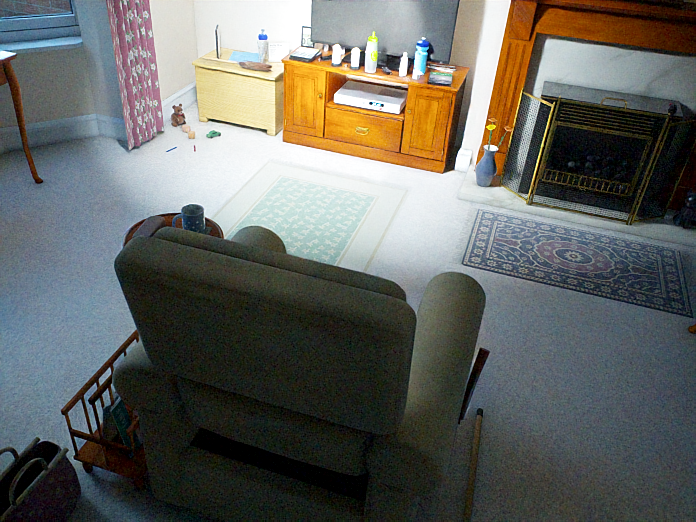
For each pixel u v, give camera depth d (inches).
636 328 114.85
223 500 74.33
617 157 146.77
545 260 130.51
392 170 159.86
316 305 49.66
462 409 77.37
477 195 147.89
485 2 153.00
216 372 59.65
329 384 54.86
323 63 155.67
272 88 164.24
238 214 137.57
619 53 136.48
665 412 98.71
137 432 82.28
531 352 107.79
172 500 77.12
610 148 146.16
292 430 63.52
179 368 61.61
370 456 61.36
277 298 50.29
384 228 136.71
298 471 71.60
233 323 53.26
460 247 132.77
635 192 142.11
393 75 151.79
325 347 50.81
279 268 53.24
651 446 93.09
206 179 149.87
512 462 89.03
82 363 99.23
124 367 66.16
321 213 140.14
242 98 168.55
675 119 130.84
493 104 147.77
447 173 160.40
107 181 146.02
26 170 147.66
